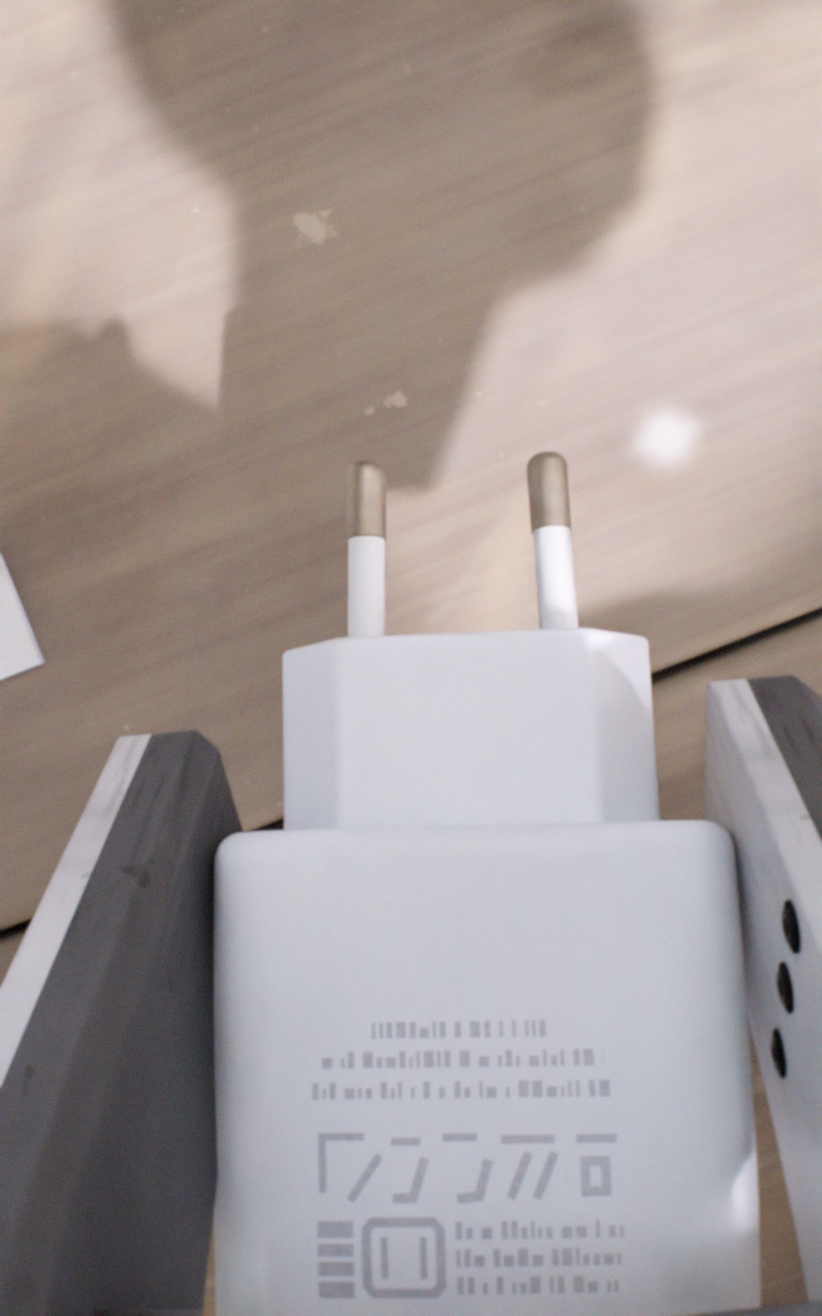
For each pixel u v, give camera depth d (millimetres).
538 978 90
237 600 167
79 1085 70
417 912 92
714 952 90
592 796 100
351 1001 91
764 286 166
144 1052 78
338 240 167
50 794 168
